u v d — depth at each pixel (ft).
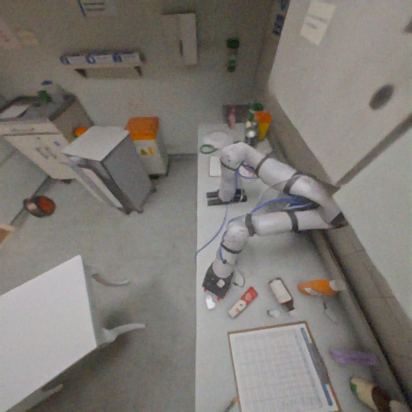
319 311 1.936
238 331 1.841
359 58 0.898
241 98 5.807
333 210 1.346
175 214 6.266
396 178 0.683
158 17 4.148
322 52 1.172
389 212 0.711
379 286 1.631
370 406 1.387
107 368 3.769
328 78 1.121
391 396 1.317
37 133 5.157
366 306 1.769
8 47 4.604
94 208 6.561
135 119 6.005
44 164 6.224
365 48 0.864
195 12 4.064
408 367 1.409
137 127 5.652
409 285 0.647
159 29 4.330
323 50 1.162
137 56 4.466
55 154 5.814
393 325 1.516
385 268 0.732
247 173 3.361
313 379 1.598
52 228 6.064
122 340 4.062
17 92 5.584
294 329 1.832
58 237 5.832
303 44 1.388
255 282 2.145
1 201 5.599
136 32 4.374
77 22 4.210
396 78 0.729
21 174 6.229
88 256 5.379
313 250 2.375
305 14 1.352
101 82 5.353
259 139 4.025
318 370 1.618
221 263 1.703
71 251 5.501
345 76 0.988
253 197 2.998
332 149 1.100
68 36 4.429
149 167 6.953
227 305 2.001
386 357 1.598
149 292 4.685
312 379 1.599
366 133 0.869
